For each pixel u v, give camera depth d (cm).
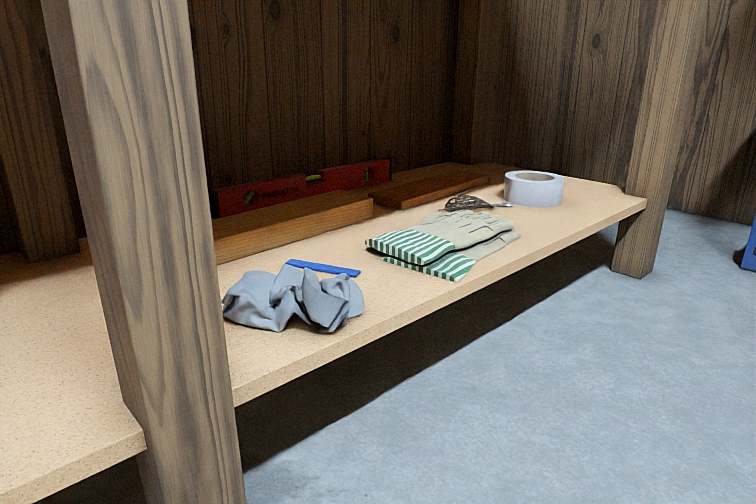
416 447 62.4
